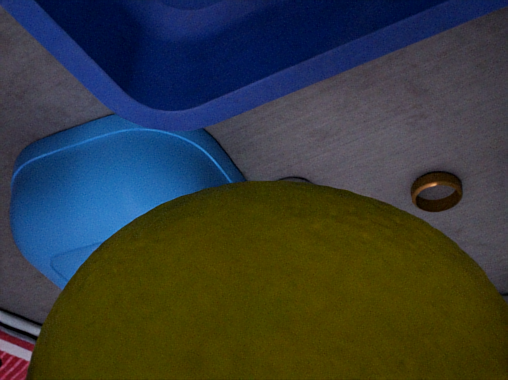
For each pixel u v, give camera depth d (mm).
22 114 314
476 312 85
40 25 232
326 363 76
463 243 373
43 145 321
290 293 80
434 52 279
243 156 329
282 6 255
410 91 295
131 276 88
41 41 237
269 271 82
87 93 303
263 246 84
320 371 76
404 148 321
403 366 78
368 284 81
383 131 313
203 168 309
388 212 94
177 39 270
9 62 292
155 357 81
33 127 320
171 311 82
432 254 88
